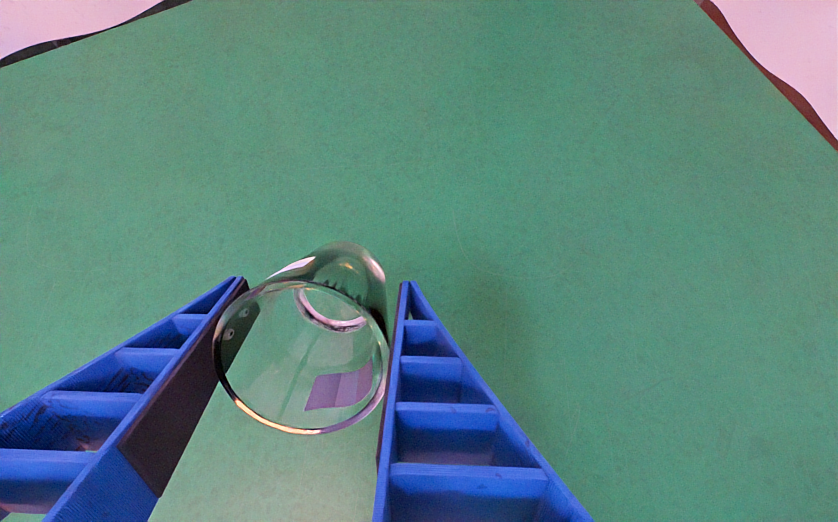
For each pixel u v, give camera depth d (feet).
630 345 0.975
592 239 1.063
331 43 1.294
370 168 1.146
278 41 1.302
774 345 0.967
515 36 1.287
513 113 1.194
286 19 1.331
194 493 0.894
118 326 1.017
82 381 0.295
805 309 0.993
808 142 1.141
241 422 0.939
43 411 0.278
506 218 1.088
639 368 0.958
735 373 0.949
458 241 1.070
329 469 0.904
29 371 0.987
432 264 1.051
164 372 0.292
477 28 1.301
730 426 0.913
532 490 0.234
